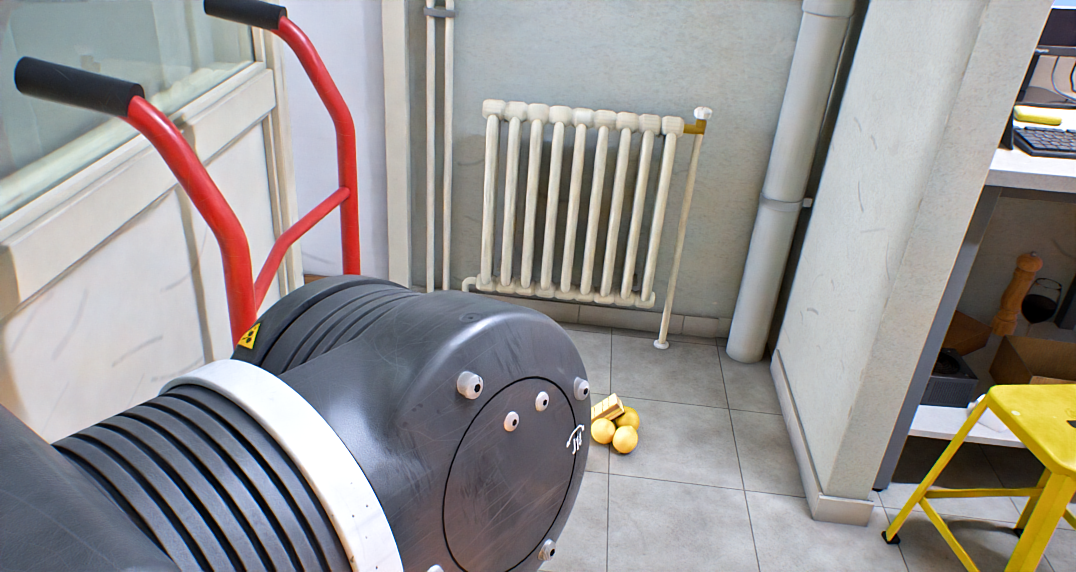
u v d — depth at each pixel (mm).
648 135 2213
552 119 2224
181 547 186
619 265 2547
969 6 1456
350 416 224
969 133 1493
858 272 1860
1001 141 1754
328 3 2232
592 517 1908
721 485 2037
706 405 2319
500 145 2387
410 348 238
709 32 2187
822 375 2036
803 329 2241
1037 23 1396
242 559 192
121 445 202
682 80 2254
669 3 2160
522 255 2417
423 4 2212
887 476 2033
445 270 2561
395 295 280
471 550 250
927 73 1603
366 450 221
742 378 2450
